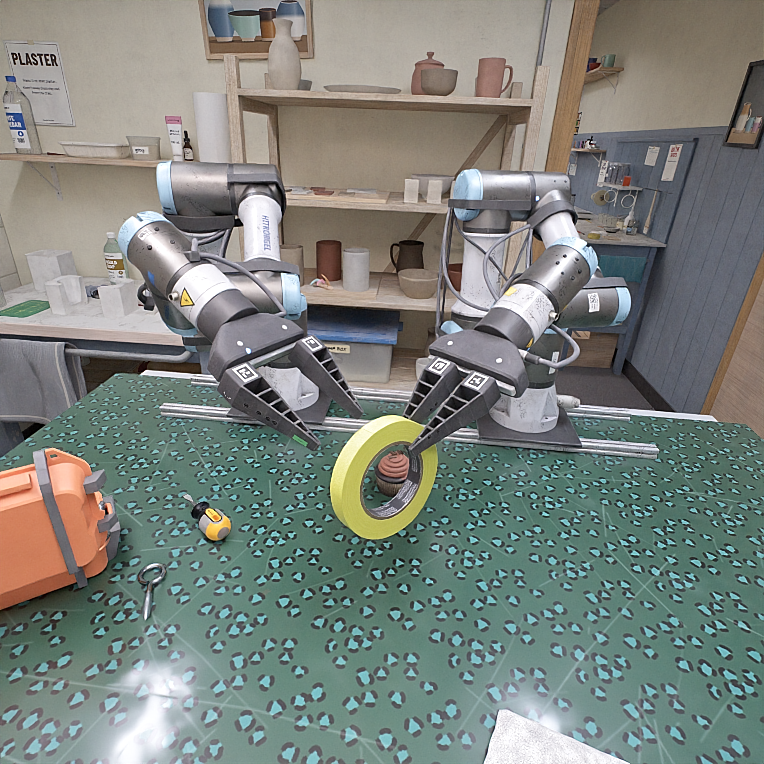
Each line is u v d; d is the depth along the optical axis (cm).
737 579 63.0
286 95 141.3
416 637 53.9
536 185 73.4
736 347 208.6
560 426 90.8
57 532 49.8
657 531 70.4
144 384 105.1
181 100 184.5
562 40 166.7
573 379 329.1
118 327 164.2
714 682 50.6
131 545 64.2
